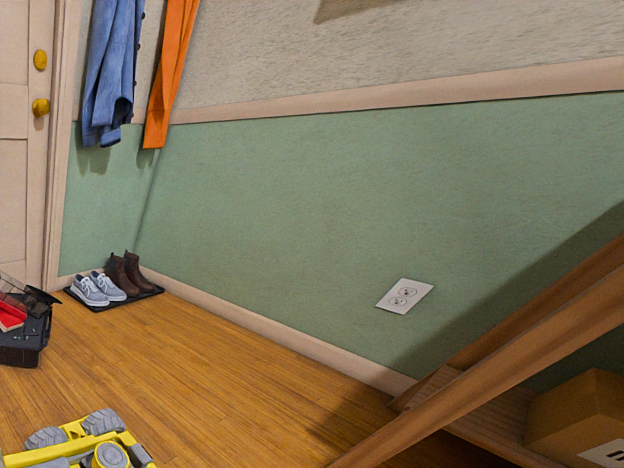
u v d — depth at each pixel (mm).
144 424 867
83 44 1039
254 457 774
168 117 1307
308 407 922
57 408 921
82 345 1215
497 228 723
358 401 943
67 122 1155
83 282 1547
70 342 1234
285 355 1153
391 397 958
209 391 984
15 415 898
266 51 1014
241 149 1161
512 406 666
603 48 572
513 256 714
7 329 1060
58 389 994
